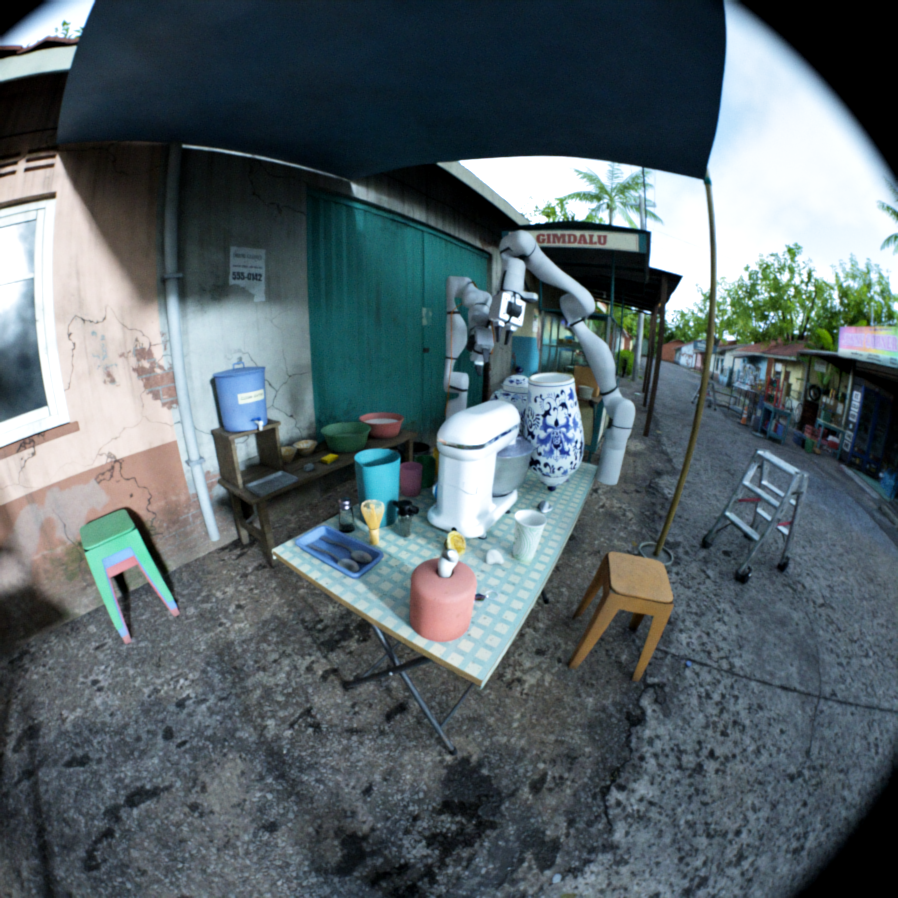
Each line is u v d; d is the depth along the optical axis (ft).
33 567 3.609
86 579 4.459
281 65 1.820
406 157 4.778
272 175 5.103
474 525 2.841
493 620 2.074
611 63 1.187
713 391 22.791
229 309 5.573
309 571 2.557
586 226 6.168
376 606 2.228
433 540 2.936
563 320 23.893
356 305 8.286
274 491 5.733
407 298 9.752
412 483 3.604
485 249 12.135
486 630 2.001
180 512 5.837
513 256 2.828
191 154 3.754
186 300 4.880
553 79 1.739
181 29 0.852
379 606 2.228
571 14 0.724
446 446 2.636
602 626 3.612
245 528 6.479
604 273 10.749
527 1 0.727
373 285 8.472
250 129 3.360
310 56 1.723
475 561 2.652
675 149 2.197
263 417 5.802
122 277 3.867
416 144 4.067
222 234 4.911
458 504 2.801
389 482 2.955
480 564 2.615
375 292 8.676
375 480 2.889
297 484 6.098
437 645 1.914
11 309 2.687
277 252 5.905
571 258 9.467
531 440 3.319
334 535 2.944
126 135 2.554
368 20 1.214
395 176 7.486
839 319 15.524
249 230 5.274
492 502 3.091
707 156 1.933
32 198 2.112
